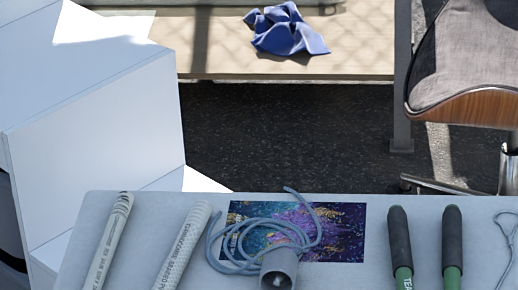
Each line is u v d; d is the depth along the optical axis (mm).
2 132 2224
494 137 3313
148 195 1790
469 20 2747
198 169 3257
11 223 2415
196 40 3444
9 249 2459
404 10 3068
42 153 2289
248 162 3272
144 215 1752
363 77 3269
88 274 1623
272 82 3583
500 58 2633
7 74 2385
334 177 3202
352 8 3551
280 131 3381
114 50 2438
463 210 1728
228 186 3191
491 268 1627
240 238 1693
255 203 1763
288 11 3466
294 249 1670
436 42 2719
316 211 1742
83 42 2470
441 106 2410
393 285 1610
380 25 3466
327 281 1622
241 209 1753
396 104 3208
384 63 3302
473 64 2614
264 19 3465
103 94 2341
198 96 3541
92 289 1597
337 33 3440
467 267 1631
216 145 3341
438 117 2446
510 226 1695
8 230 2430
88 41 2472
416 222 1712
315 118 3424
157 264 1665
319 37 3422
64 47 2458
